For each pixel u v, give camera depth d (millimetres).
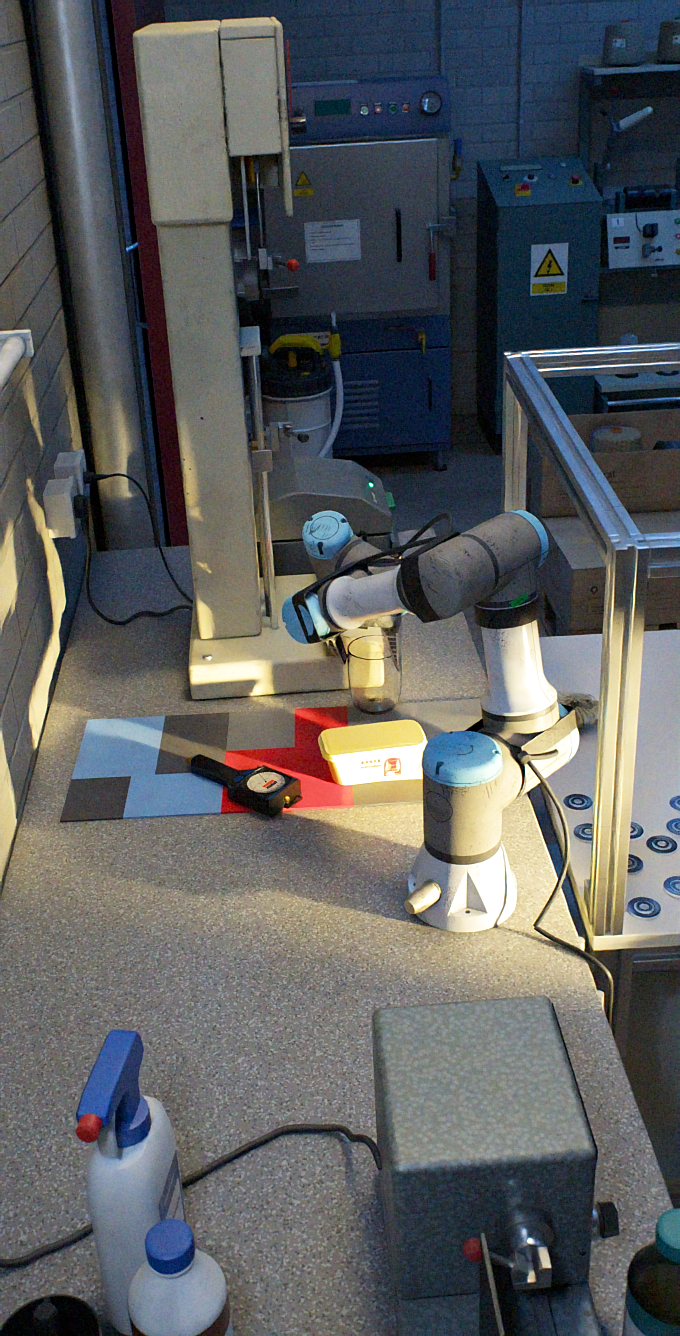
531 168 5437
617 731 1612
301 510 2267
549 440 1873
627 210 5543
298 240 4948
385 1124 1010
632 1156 1204
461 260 5855
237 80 1621
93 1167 994
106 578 2434
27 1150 1243
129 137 3631
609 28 5250
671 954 1789
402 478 5443
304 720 1930
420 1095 1026
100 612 2233
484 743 1465
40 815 1746
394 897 1556
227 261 1792
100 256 2367
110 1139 964
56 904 1574
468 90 5538
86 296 2397
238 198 5675
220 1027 1377
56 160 2305
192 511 1953
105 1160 995
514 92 5553
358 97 4782
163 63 1607
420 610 1411
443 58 5458
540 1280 959
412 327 5144
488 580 1405
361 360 5223
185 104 1630
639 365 2255
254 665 1981
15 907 1573
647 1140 1219
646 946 1756
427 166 4857
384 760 1752
